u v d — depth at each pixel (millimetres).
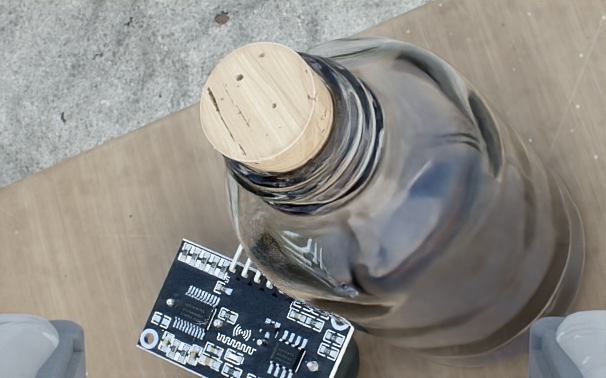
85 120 1207
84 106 1210
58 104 1218
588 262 298
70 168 339
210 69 1181
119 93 1202
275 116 212
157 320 310
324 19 1159
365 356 309
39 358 137
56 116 1216
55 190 339
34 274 336
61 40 1229
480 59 314
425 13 320
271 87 213
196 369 305
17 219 340
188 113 333
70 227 336
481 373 300
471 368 301
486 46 314
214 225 325
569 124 305
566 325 142
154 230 329
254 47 216
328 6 1160
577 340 139
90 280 332
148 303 326
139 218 331
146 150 334
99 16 1222
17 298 336
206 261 309
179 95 1185
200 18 1193
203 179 328
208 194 327
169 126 333
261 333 302
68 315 332
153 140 334
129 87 1200
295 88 212
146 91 1195
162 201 330
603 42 306
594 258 298
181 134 332
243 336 304
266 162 213
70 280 333
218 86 216
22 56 1237
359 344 310
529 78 310
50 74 1226
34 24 1240
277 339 301
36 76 1229
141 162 333
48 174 341
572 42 308
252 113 213
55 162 1208
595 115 304
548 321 146
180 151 331
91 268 332
